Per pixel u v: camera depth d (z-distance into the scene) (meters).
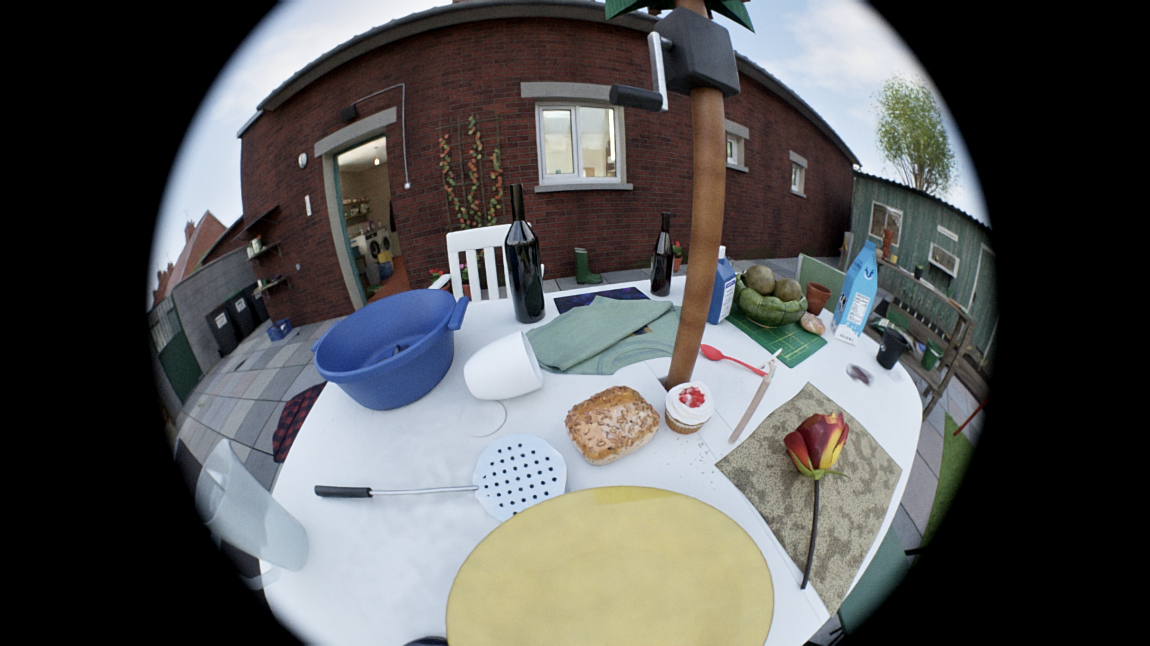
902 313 1.219
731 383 0.340
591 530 0.151
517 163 2.208
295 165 1.270
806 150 2.785
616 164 2.575
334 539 0.101
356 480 0.188
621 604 0.092
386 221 5.044
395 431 0.276
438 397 0.347
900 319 1.117
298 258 1.784
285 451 0.608
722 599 0.071
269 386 1.021
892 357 0.220
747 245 3.397
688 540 0.128
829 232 4.000
